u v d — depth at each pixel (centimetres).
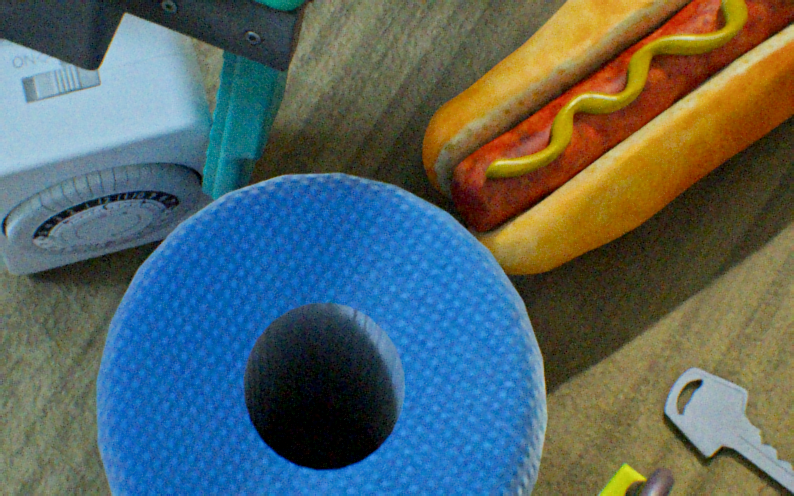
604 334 62.0
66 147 53.3
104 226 57.3
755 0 60.2
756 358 62.1
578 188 58.7
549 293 62.2
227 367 49.6
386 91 63.7
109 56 54.0
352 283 50.3
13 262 59.8
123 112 53.6
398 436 49.4
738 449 61.1
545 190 59.0
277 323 50.5
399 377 51.0
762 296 62.6
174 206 57.7
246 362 49.6
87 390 60.6
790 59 60.2
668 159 59.5
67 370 60.7
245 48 47.6
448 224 51.1
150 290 50.1
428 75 63.9
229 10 46.7
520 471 49.6
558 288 62.3
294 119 63.3
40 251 58.3
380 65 63.9
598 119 59.2
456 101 59.4
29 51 53.9
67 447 60.1
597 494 60.7
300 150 63.0
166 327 49.8
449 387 49.8
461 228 51.5
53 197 54.9
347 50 64.0
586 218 59.1
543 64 59.3
